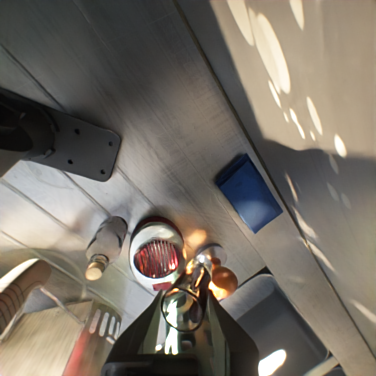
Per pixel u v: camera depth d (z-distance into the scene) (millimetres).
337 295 426
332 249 280
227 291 250
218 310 159
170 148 255
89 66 209
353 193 163
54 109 205
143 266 284
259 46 144
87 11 193
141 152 249
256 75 168
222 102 246
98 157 229
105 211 263
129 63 212
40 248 262
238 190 268
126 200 265
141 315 151
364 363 549
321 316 445
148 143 247
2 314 167
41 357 215
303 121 156
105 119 228
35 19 191
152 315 152
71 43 201
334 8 93
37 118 184
